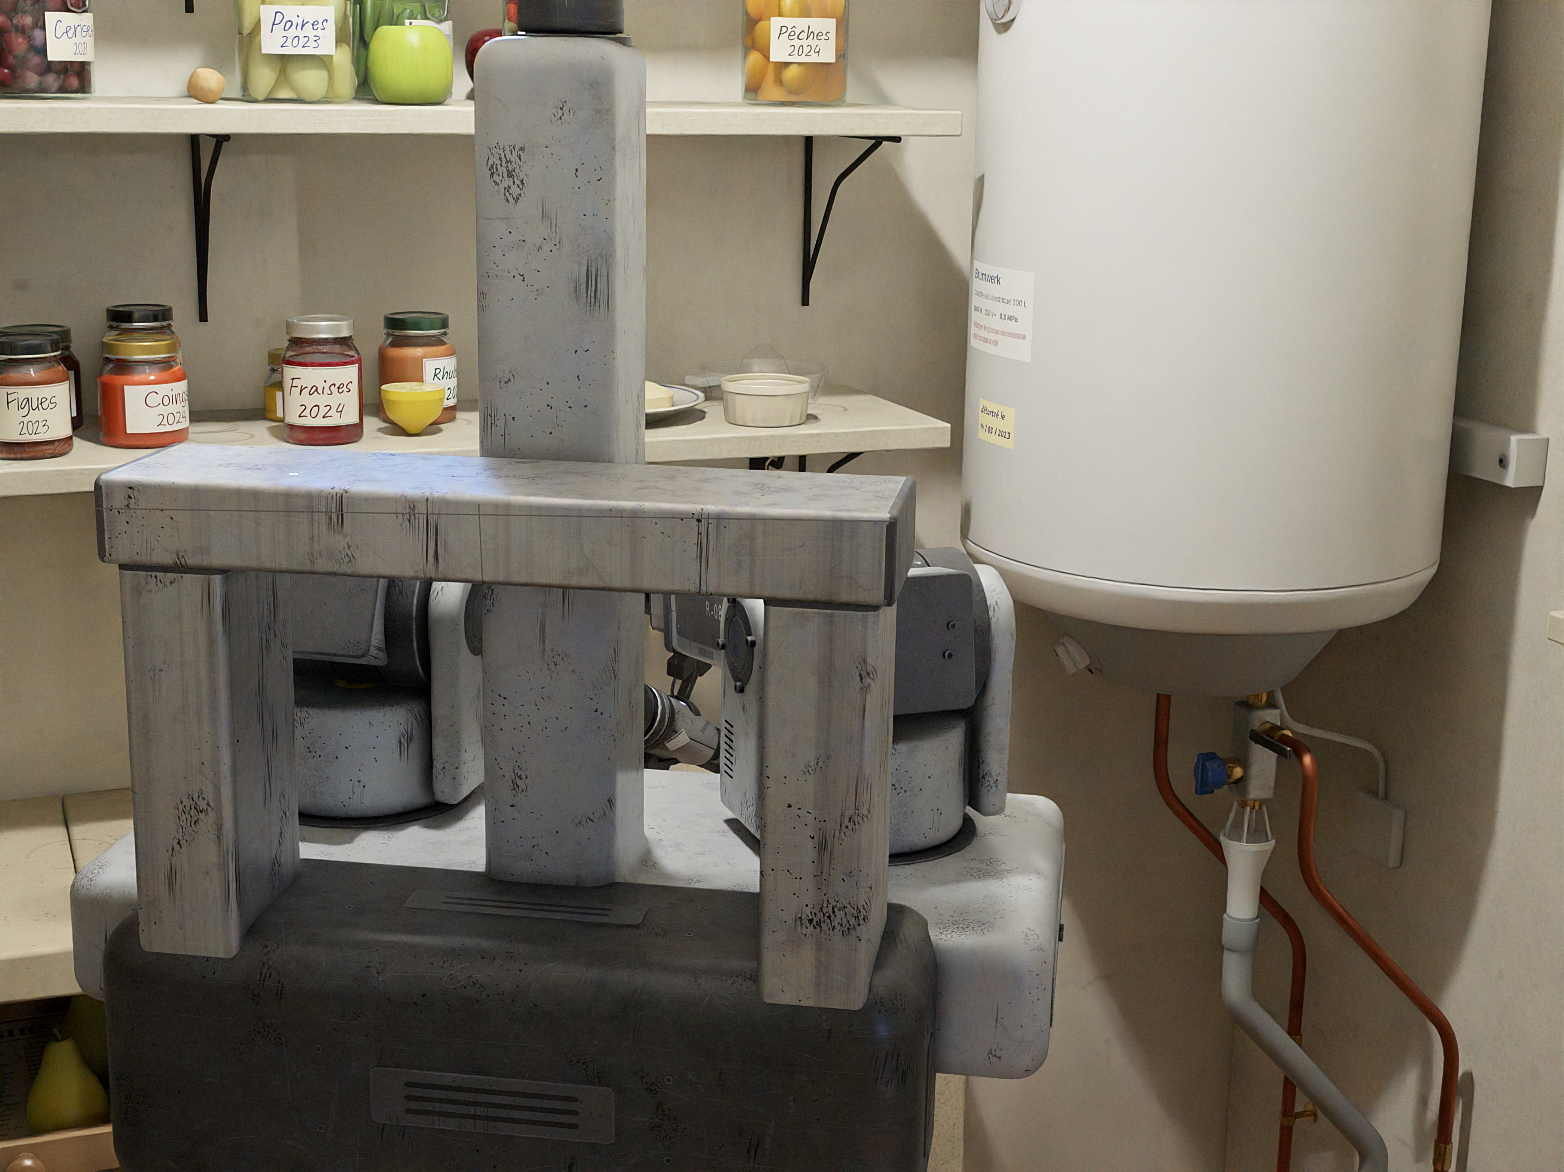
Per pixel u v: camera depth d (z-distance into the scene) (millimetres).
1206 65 1930
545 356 1213
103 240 2076
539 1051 1187
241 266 2127
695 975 1177
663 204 2266
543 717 1264
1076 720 2595
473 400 2229
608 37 1219
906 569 1157
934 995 1233
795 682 1120
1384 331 2009
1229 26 1918
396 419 2006
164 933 1212
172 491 1145
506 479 1161
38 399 1859
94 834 2068
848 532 1093
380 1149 1217
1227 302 1974
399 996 1193
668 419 2136
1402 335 2022
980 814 1448
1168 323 1991
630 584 1118
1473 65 2025
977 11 2341
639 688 1336
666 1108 1184
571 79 1175
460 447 1969
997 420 2141
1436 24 1961
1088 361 2036
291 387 1950
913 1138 1182
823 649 1114
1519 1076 2270
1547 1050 2226
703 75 2249
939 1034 1256
